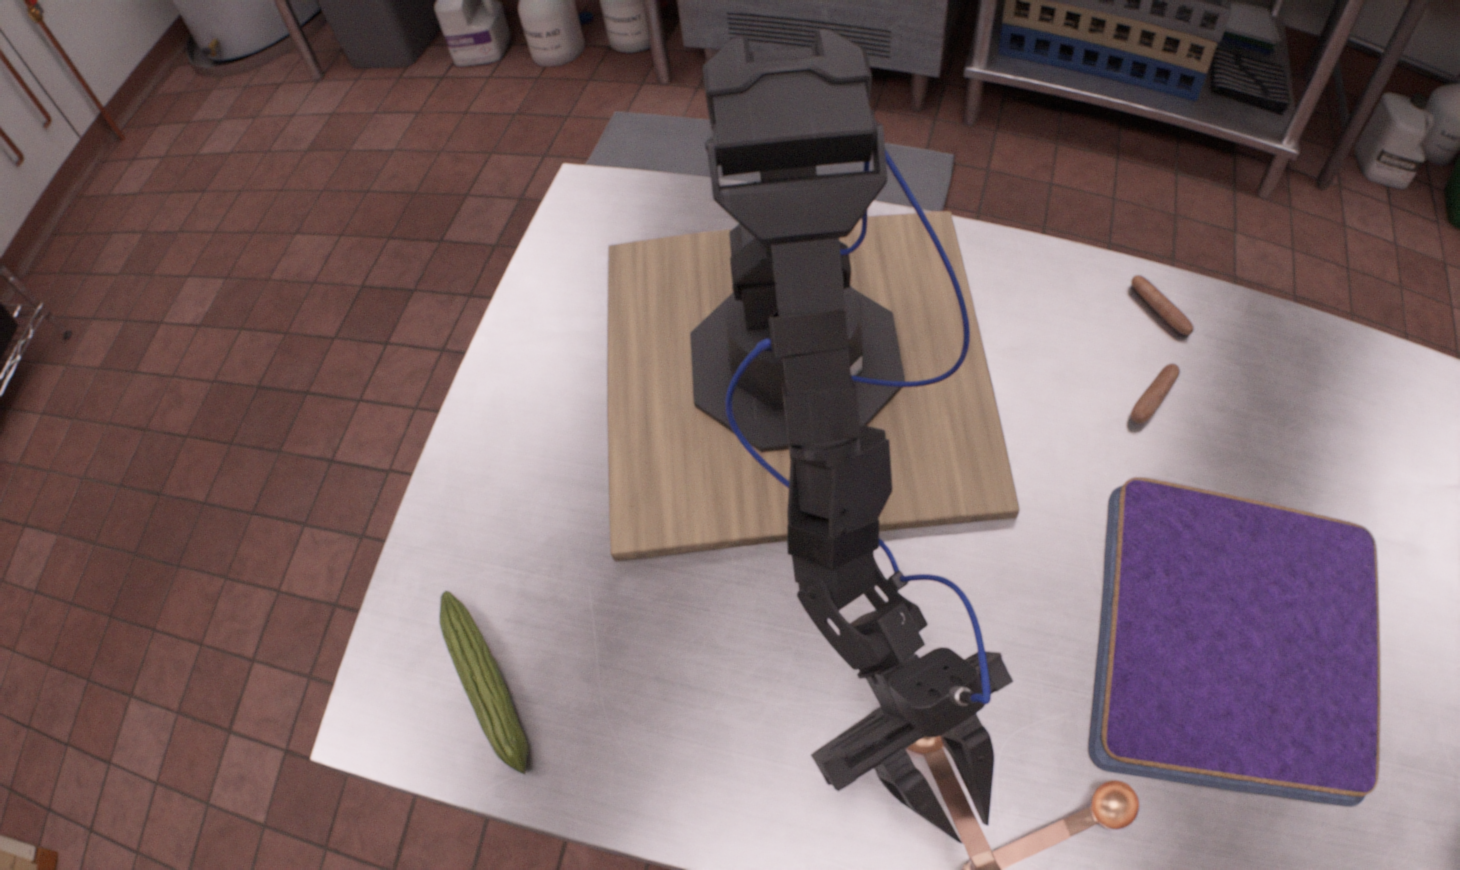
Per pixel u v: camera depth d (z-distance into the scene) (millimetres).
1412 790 831
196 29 2253
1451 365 979
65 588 1863
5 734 1753
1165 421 945
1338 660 864
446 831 1713
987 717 854
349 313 2069
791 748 846
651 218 1023
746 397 919
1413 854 813
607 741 847
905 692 603
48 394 2037
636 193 1036
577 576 893
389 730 848
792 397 595
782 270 553
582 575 893
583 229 1020
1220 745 840
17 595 1858
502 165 2204
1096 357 967
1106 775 838
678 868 816
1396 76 2267
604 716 854
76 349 2078
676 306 964
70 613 1843
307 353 2036
